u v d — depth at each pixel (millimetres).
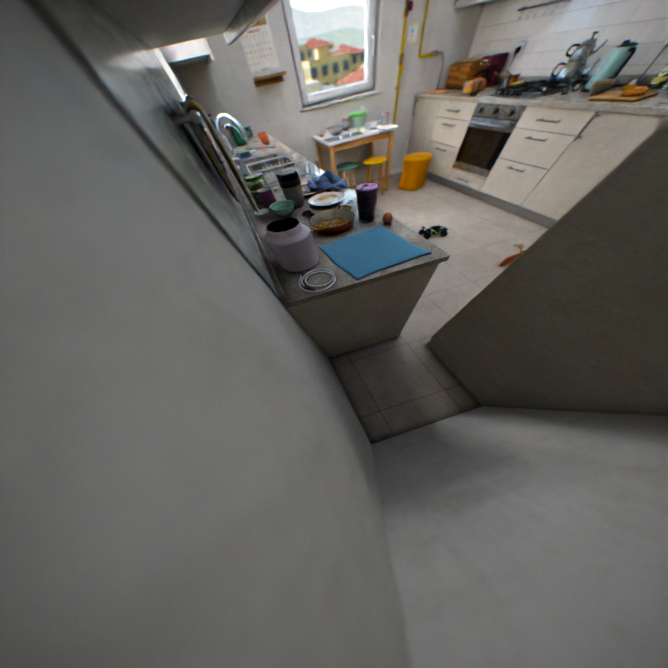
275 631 82
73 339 68
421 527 347
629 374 458
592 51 1471
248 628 73
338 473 270
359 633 133
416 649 191
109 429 65
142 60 445
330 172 1040
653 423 428
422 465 598
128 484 62
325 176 1003
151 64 551
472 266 1750
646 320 393
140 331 94
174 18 481
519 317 638
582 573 207
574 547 235
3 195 70
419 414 1132
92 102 161
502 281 630
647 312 387
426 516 370
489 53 2028
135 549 56
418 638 198
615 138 1320
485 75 1995
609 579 195
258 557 92
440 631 198
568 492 318
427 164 2475
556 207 1748
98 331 77
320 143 2384
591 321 474
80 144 122
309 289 629
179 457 81
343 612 129
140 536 59
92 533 51
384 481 574
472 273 1702
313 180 1081
